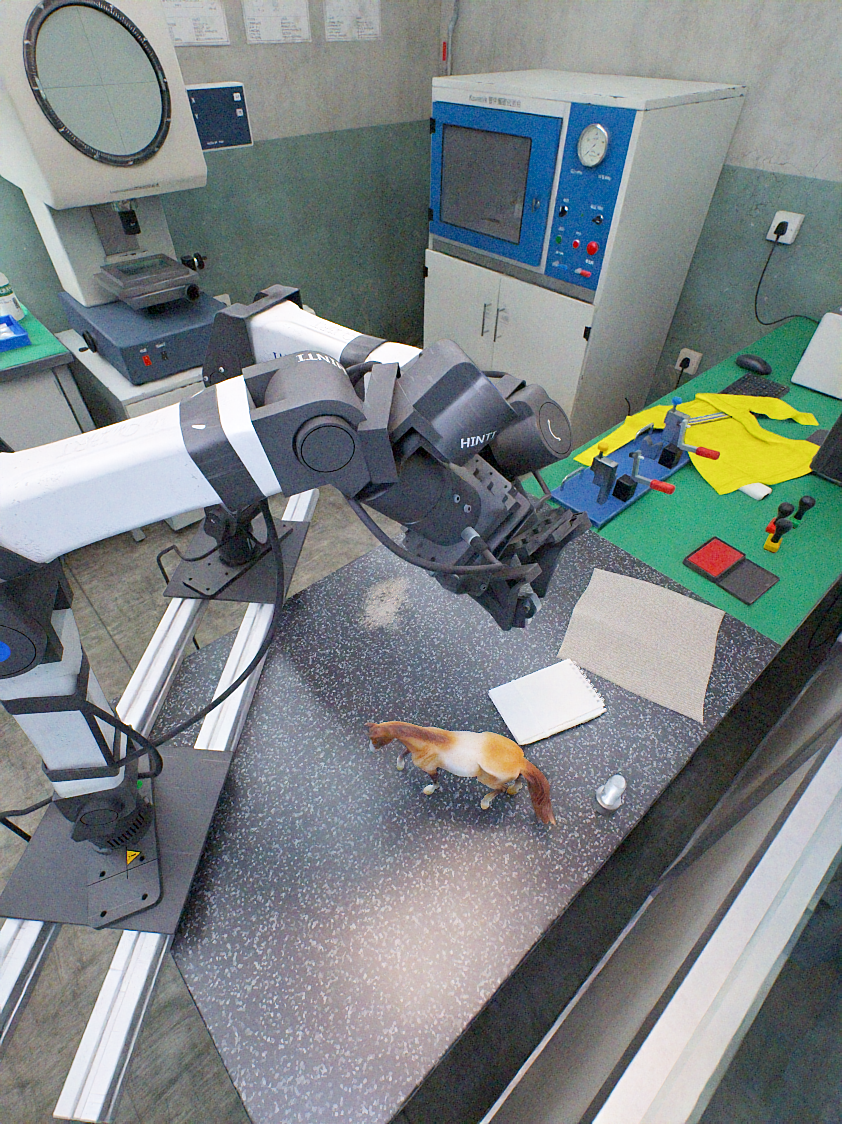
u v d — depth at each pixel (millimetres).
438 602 937
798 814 585
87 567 2167
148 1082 1132
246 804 699
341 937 600
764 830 720
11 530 317
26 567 331
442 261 2403
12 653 357
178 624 851
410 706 798
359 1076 522
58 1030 1189
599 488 1258
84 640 1918
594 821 686
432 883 637
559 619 912
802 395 1603
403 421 344
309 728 773
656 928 938
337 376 340
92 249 1930
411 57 2593
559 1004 1222
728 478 1293
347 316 3125
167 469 323
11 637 348
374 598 943
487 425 360
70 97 1459
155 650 816
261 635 836
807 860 554
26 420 1758
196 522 2358
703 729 774
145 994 543
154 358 1886
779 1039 1182
